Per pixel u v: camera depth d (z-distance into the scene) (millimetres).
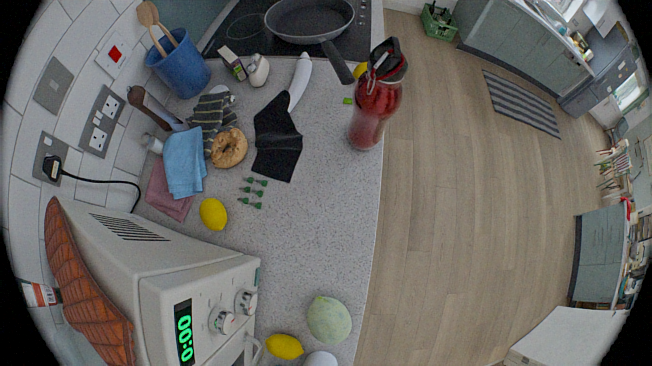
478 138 1434
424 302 1107
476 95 1559
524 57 1348
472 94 1559
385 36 1729
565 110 1552
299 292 346
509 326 965
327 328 267
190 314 130
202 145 417
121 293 94
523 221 1233
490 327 992
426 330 1042
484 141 1428
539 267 1098
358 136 362
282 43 506
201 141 418
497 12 1057
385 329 1061
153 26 319
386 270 1178
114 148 307
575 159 1405
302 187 402
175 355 92
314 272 358
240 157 398
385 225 1258
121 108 304
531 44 1149
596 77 743
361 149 406
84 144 209
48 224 74
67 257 72
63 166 153
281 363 297
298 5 545
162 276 129
